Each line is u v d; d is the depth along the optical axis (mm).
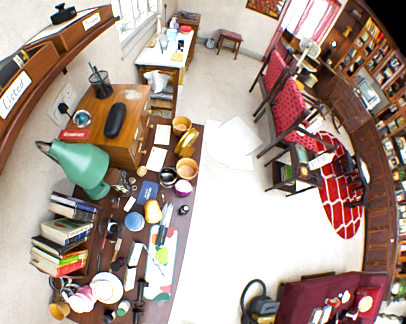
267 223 1379
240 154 1567
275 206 1427
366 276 622
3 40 133
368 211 1228
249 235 1351
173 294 575
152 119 809
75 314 528
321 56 1306
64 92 466
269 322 890
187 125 775
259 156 1528
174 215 670
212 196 1459
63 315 506
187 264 1288
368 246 1047
